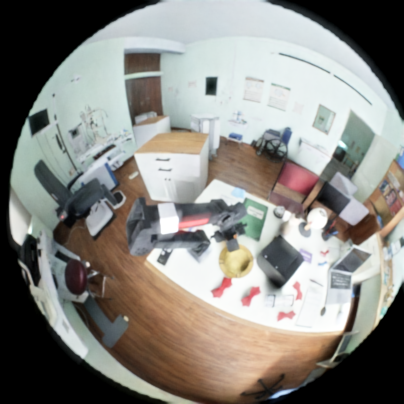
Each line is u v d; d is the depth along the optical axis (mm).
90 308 483
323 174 2672
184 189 1458
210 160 2446
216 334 687
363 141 2471
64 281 355
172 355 460
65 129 677
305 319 287
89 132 1176
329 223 972
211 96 2456
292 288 422
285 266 384
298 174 972
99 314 491
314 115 1581
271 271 414
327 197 916
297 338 517
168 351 489
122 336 462
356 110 757
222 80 2016
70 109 563
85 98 708
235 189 822
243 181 2066
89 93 713
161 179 1370
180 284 442
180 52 1516
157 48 1012
